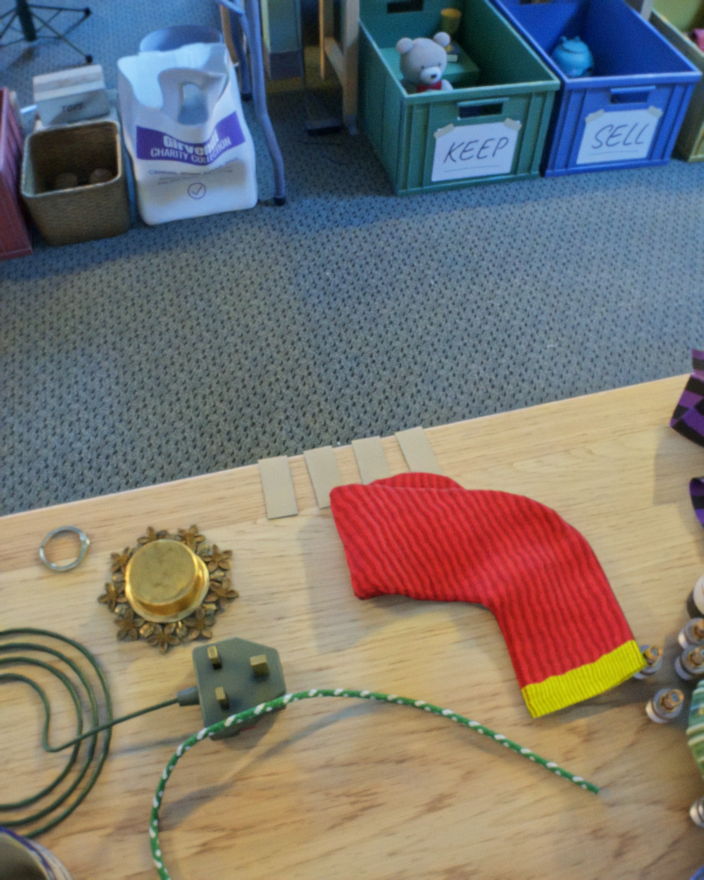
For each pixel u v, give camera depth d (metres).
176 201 1.764
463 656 0.429
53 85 1.838
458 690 0.417
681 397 0.522
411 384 1.511
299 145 1.982
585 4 2.140
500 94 1.680
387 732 0.403
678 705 0.388
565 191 1.892
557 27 2.186
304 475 0.498
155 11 2.463
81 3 2.512
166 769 0.377
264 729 0.403
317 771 0.390
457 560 0.456
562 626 0.434
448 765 0.393
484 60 2.038
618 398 0.540
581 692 0.410
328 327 1.596
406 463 0.504
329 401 1.483
